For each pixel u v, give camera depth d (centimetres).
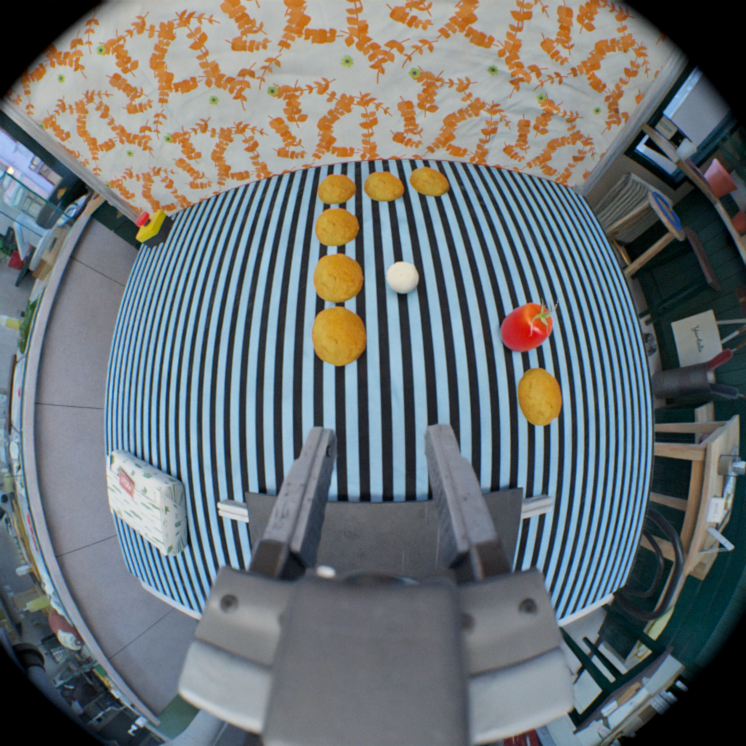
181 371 31.1
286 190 35.6
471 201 31.6
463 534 5.1
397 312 29.3
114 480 23.5
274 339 30.2
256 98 18.9
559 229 29.5
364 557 22.1
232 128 23.4
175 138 20.8
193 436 29.2
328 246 32.0
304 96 20.4
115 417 31.6
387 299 29.7
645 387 23.2
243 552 25.6
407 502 23.0
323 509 7.7
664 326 83.2
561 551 21.1
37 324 33.4
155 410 30.6
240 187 37.7
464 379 27.2
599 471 22.6
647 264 87.8
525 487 24.0
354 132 28.6
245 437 28.4
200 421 29.4
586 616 63.3
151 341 33.1
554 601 19.1
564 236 29.2
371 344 28.9
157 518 21.8
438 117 24.3
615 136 13.3
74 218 42.1
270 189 36.2
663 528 18.5
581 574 19.4
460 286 29.2
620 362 24.7
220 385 30.0
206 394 30.0
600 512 21.2
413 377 27.8
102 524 54.0
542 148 24.6
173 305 33.7
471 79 15.6
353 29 9.4
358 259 31.1
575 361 25.8
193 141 23.1
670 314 75.7
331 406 28.1
